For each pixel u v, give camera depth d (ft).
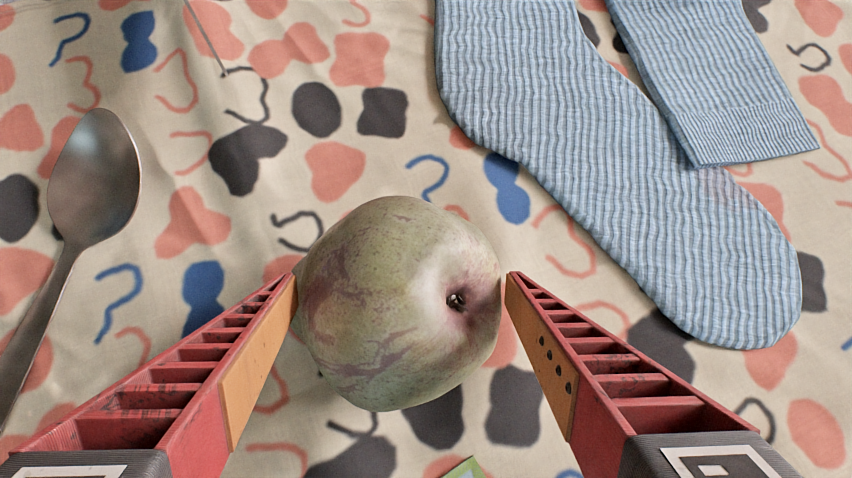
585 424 0.293
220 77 0.720
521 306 0.439
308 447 0.572
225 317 0.377
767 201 0.736
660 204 0.705
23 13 0.773
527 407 0.596
